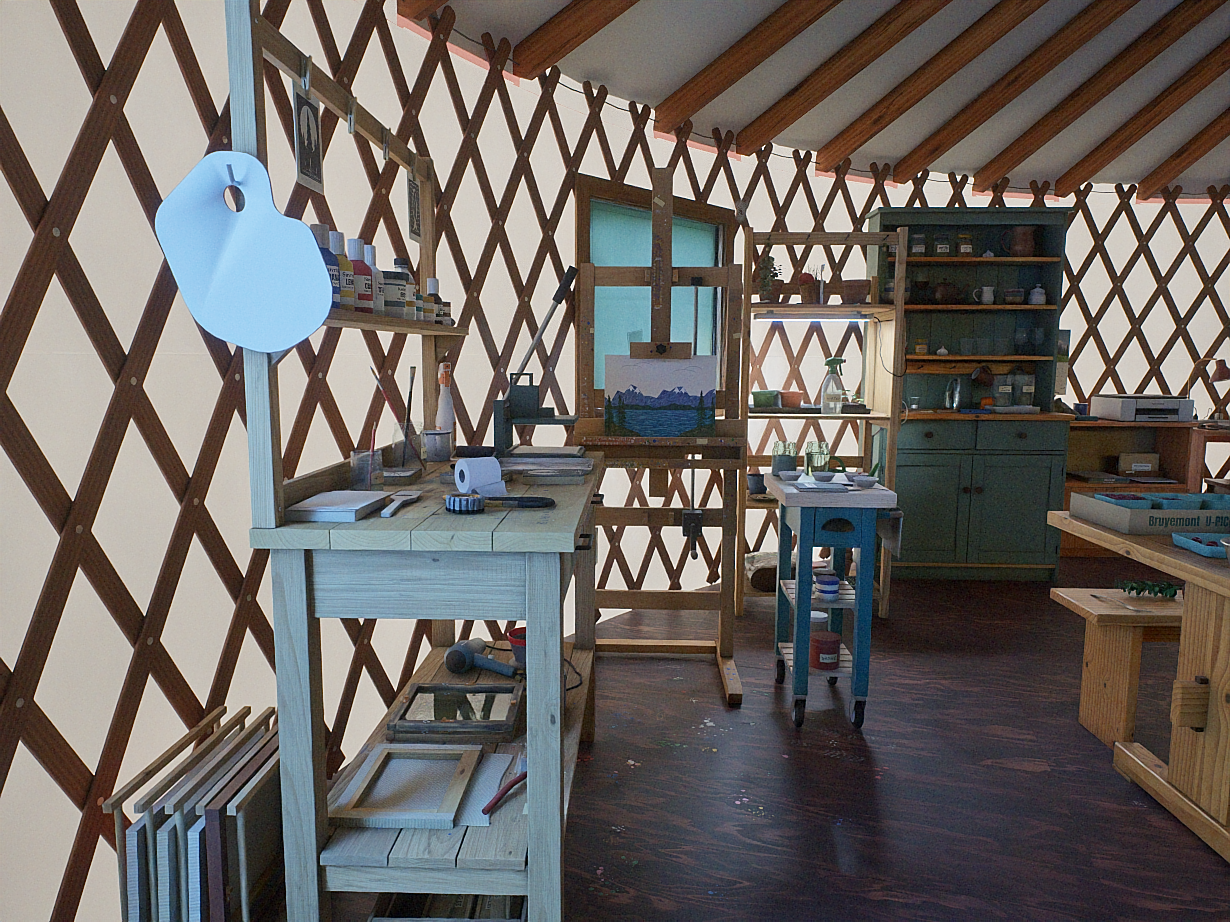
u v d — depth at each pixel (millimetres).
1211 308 5413
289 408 2139
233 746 1649
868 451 4116
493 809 1641
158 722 1762
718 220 4013
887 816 2172
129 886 1460
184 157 1780
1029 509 4387
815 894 1856
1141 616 2424
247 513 2010
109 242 1599
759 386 4411
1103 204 5286
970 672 3165
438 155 2690
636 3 2946
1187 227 5347
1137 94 4382
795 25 3223
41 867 1486
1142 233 5309
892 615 3853
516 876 1501
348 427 2370
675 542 4125
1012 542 4412
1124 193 5260
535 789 1462
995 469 4365
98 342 1544
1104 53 4031
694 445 2941
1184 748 2143
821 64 3742
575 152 3289
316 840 1489
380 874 1508
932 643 3481
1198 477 4958
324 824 1526
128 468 1659
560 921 1493
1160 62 4146
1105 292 5364
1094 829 2121
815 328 4603
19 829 1438
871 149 4580
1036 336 4657
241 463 1982
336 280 1446
